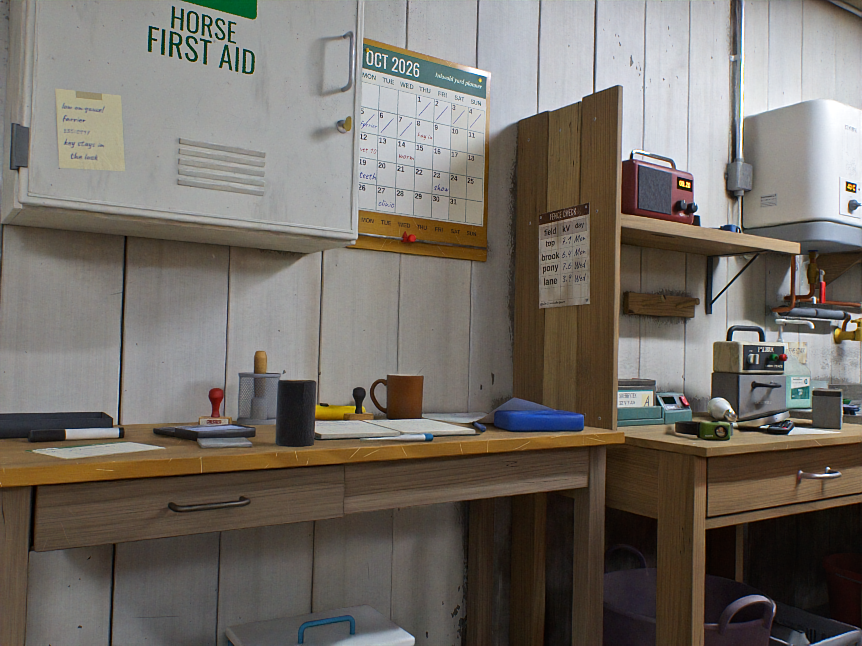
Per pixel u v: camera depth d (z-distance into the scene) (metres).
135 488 1.035
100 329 1.415
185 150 1.281
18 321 1.342
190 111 1.292
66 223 1.305
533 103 2.007
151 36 1.257
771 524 2.571
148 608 1.457
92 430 1.205
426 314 1.814
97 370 1.412
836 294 2.810
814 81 2.745
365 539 1.717
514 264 1.966
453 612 1.848
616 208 1.686
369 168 1.720
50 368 1.369
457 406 1.861
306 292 1.645
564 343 1.802
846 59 2.867
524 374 1.915
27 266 1.350
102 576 1.412
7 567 0.959
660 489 1.562
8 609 0.959
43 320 1.363
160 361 1.474
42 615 1.357
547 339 1.851
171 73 1.275
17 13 1.220
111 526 1.018
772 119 2.421
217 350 1.536
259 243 1.505
